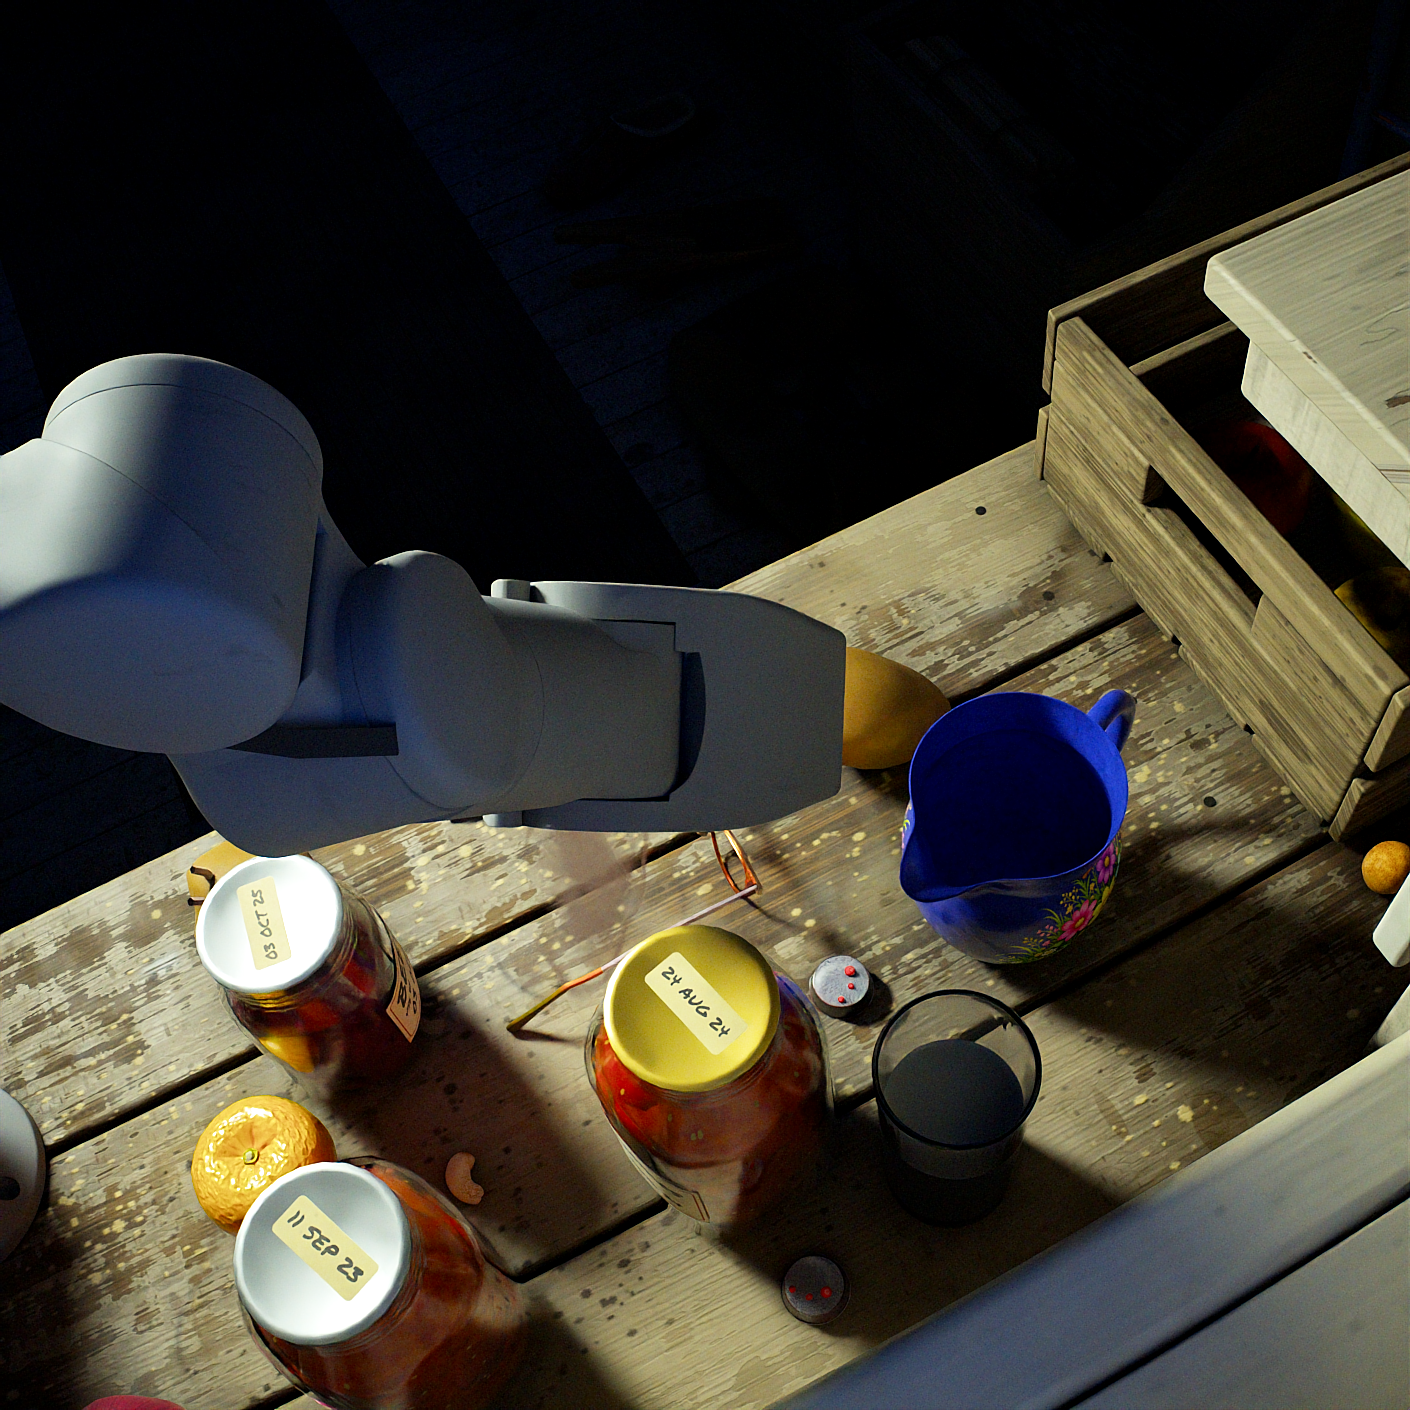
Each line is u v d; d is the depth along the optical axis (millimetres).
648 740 521
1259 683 790
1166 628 860
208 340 2334
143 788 1926
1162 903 785
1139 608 883
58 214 2534
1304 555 875
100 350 2345
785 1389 680
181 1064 788
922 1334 315
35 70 2773
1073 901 697
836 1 2042
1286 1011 749
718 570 2018
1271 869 793
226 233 2461
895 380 2144
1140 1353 309
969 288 1964
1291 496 831
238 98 2648
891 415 2106
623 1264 716
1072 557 901
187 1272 730
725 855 823
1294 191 1769
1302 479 835
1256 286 553
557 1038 778
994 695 718
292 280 2385
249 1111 720
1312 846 799
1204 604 807
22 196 2574
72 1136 773
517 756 420
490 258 2367
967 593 895
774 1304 700
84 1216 749
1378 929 628
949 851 800
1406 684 687
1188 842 801
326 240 2426
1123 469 823
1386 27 1382
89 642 321
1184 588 819
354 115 2586
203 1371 705
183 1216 745
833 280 2156
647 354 2230
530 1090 765
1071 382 833
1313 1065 733
